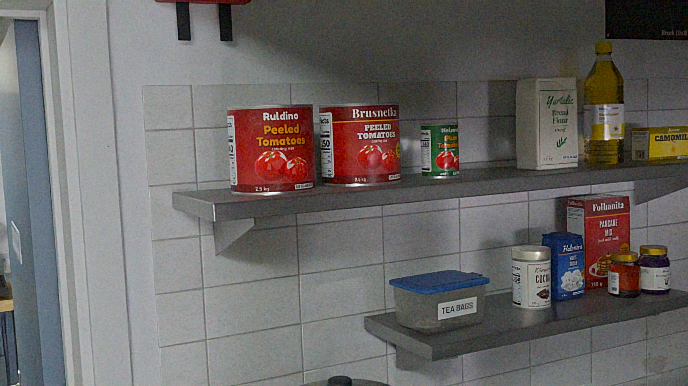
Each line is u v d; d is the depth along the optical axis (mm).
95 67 1327
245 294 1496
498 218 1770
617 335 1978
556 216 1851
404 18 1620
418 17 1636
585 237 1758
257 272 1504
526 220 1809
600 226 1771
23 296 1904
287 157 1271
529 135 1583
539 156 1572
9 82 1717
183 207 1337
